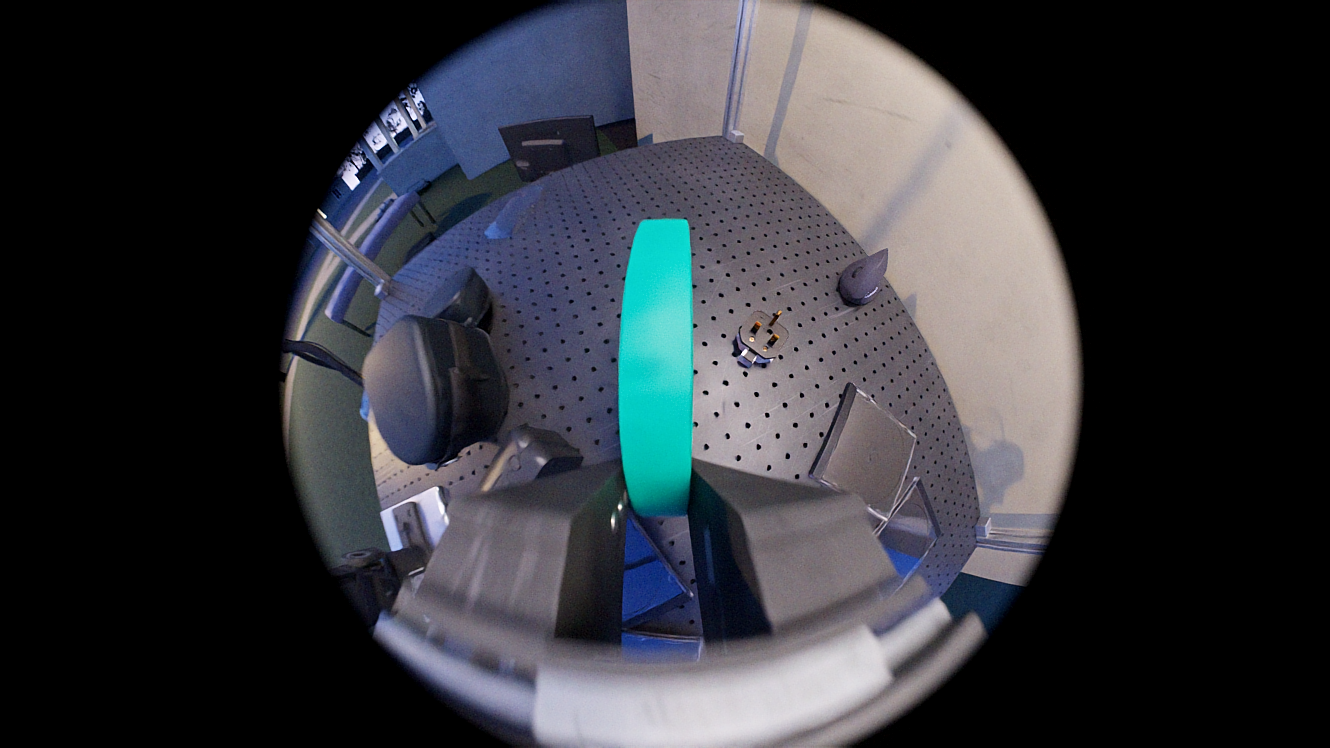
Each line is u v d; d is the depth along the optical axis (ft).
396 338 0.400
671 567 0.714
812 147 1.211
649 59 1.755
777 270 1.044
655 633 0.631
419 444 0.421
